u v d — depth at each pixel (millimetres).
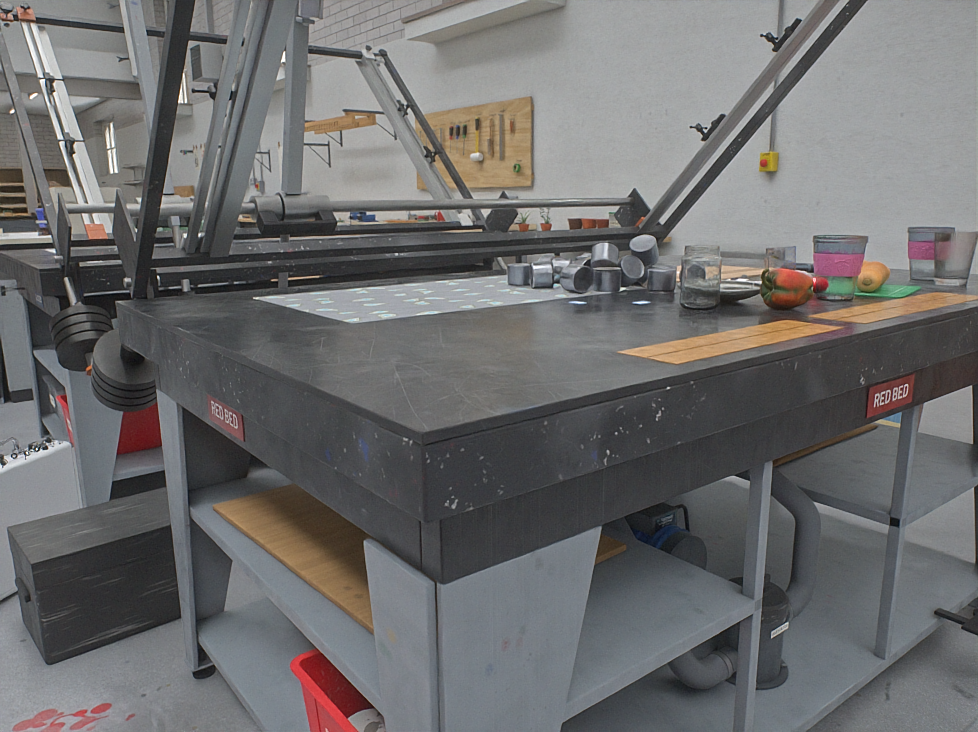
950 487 1680
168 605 1996
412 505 719
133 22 2453
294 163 1909
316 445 878
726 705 1459
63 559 1805
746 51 3923
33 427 3760
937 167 3292
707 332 1171
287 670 1583
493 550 832
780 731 1387
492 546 830
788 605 1602
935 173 3302
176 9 1199
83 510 2061
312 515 1539
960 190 3235
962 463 1828
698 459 1039
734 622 1196
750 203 4031
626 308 1429
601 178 4842
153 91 2471
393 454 734
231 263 1872
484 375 904
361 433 782
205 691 1724
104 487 2705
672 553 1638
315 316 1373
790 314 1337
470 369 936
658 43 4348
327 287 1822
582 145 4931
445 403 783
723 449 1071
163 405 1614
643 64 4453
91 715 1648
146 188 1475
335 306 1492
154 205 1509
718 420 965
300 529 1474
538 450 779
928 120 3294
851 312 1345
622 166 4690
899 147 3403
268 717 1439
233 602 2104
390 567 857
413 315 1367
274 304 1536
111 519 2001
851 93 3535
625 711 1445
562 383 861
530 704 912
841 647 1642
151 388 1850
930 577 1936
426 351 1049
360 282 1923
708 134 2328
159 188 1479
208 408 1354
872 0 3404
